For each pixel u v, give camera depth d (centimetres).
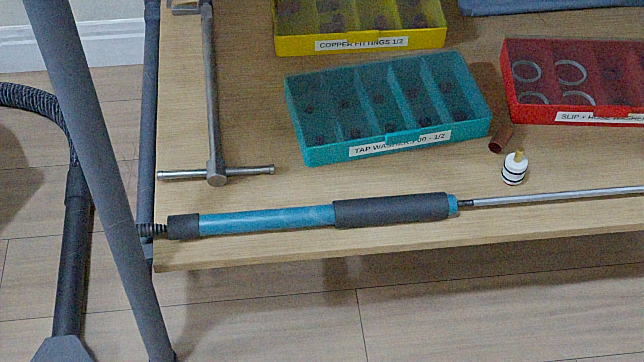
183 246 78.9
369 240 79.7
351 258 102.1
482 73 96.2
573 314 97.1
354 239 79.7
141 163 88.9
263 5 104.4
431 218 80.1
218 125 88.0
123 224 67.2
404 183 84.7
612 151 88.1
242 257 78.2
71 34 51.3
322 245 79.2
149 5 107.4
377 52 98.5
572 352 93.7
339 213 78.6
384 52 98.5
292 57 97.7
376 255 102.5
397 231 80.5
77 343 90.0
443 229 80.7
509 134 87.6
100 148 59.5
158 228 78.0
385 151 86.7
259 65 96.7
